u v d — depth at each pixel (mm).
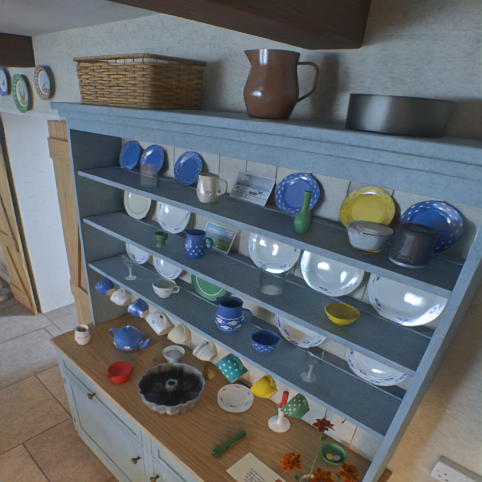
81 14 1311
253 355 1195
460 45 740
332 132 694
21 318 3292
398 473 1225
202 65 1146
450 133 809
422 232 761
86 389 1710
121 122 1157
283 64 830
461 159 567
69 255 2318
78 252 2148
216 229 1386
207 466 1219
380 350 868
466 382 969
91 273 1785
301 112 1035
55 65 1832
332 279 1097
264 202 1157
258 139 835
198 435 1335
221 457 1255
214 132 915
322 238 925
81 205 1607
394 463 1223
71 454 2073
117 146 1619
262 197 1164
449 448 1064
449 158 578
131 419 1408
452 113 793
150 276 1664
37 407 2372
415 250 759
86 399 1769
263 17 624
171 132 1048
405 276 749
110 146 1594
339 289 1078
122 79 1096
